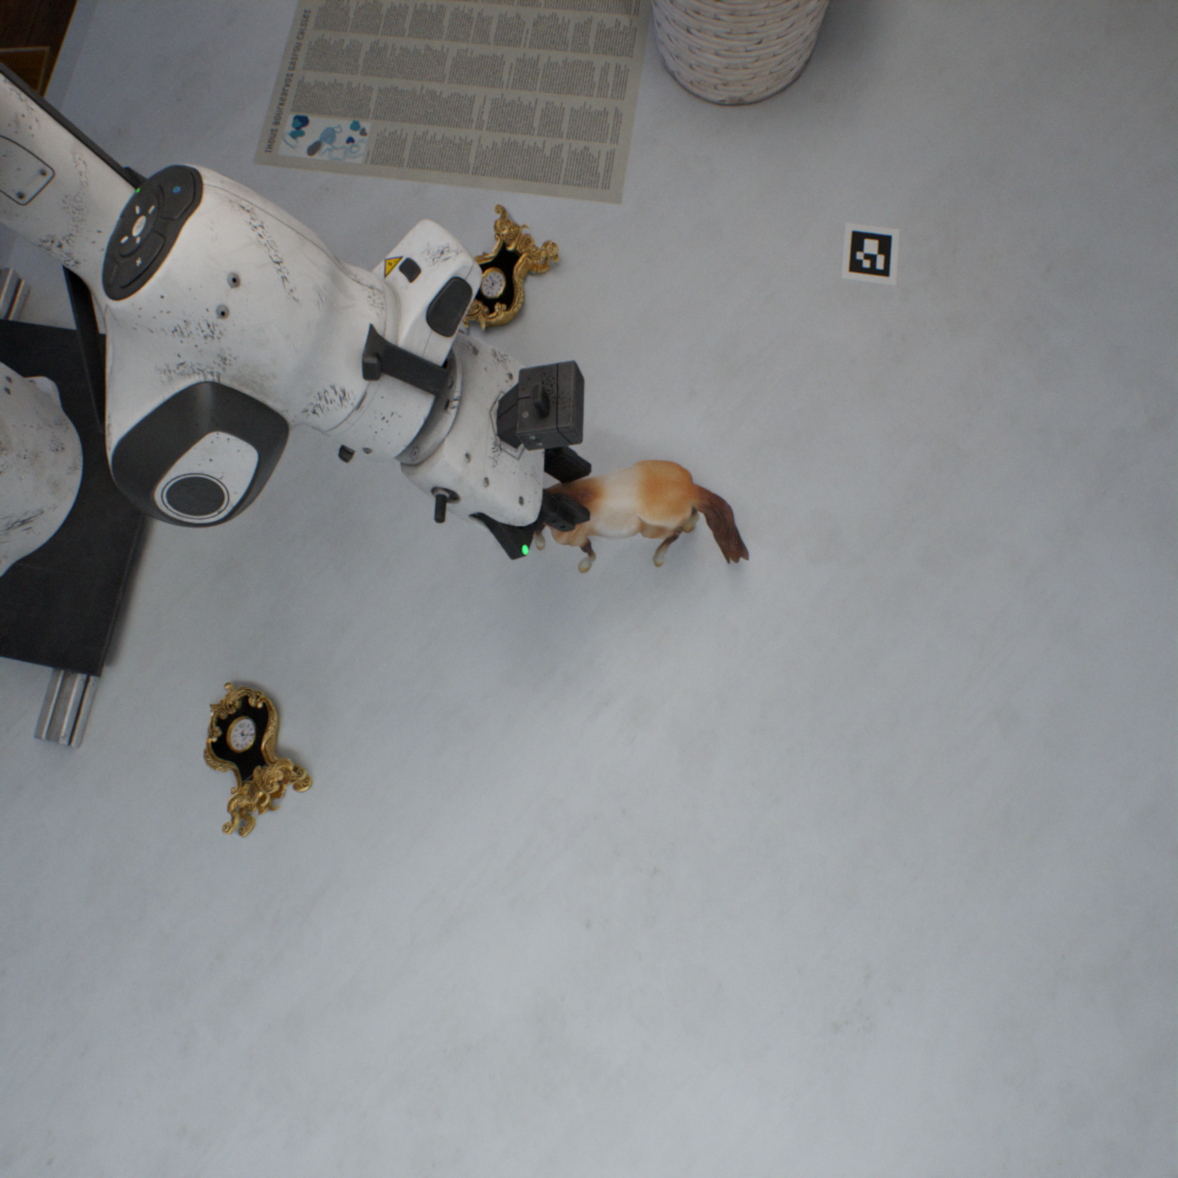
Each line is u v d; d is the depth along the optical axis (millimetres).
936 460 822
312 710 813
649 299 892
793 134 928
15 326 909
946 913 722
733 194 916
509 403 588
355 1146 716
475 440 577
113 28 1052
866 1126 688
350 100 992
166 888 783
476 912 755
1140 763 739
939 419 833
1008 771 746
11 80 448
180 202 424
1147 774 736
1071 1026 693
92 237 507
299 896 771
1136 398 821
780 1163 687
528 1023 729
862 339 861
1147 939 704
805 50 913
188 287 426
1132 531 789
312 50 1015
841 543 810
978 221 883
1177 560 779
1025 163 895
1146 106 900
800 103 938
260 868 780
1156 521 790
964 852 733
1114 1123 674
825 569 805
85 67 1040
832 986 716
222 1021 750
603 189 931
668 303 889
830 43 955
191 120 1005
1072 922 712
